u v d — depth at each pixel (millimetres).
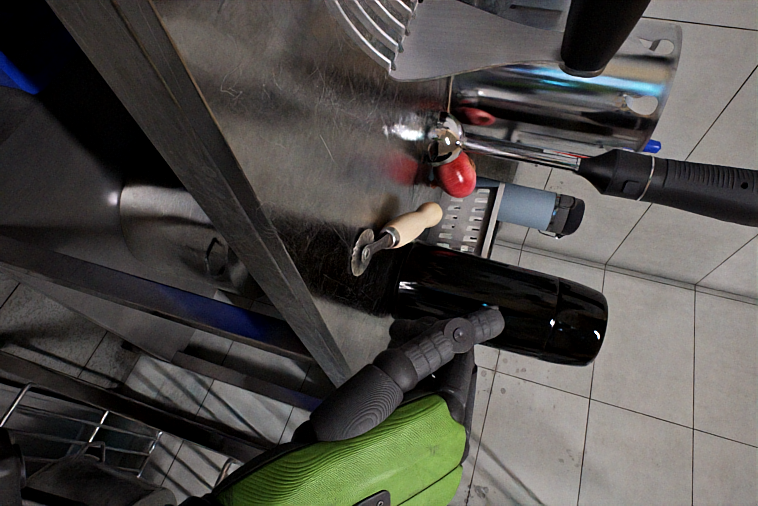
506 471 1128
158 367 1323
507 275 530
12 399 983
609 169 487
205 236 890
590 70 209
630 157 484
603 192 503
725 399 1173
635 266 1347
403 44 234
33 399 1032
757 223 468
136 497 843
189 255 922
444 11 239
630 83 520
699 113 863
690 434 1139
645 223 1173
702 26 732
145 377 1311
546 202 883
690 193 471
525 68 545
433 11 241
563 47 207
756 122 843
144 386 1299
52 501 125
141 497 849
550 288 518
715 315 1283
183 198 896
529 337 512
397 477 179
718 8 703
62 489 827
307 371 1287
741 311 1283
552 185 1160
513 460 1139
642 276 1356
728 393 1180
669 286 1335
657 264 1305
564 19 549
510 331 516
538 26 546
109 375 1245
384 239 399
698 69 793
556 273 1381
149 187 914
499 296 517
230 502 162
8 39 570
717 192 461
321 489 165
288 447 177
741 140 884
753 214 460
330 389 1258
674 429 1147
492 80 560
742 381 1192
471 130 628
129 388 1299
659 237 1202
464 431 198
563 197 878
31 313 980
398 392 195
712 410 1163
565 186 1148
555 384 1221
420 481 187
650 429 1151
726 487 1078
